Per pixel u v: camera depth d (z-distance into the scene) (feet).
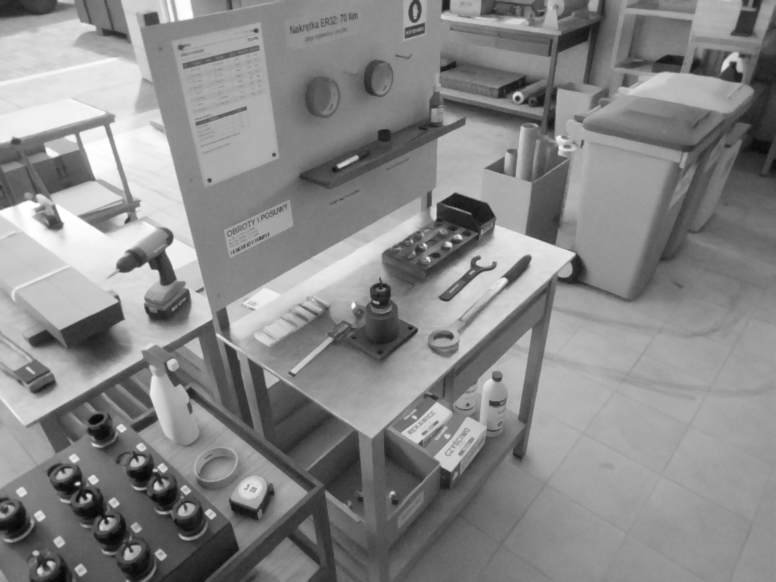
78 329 4.941
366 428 3.848
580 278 10.210
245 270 4.670
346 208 5.342
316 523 3.994
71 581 3.029
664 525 6.457
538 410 7.887
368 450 4.094
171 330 5.256
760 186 13.349
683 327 9.260
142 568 3.002
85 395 4.780
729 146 10.470
